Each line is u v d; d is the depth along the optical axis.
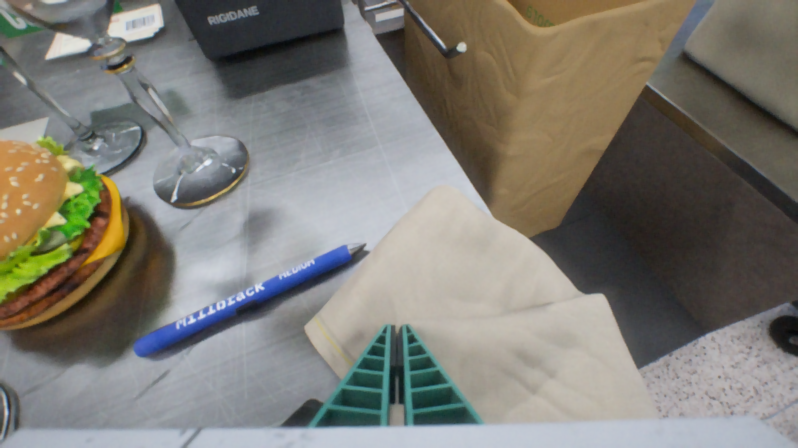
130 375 0.180
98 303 0.203
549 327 0.167
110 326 0.195
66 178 0.191
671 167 0.487
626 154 0.553
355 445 0.053
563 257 0.600
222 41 0.323
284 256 0.216
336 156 0.261
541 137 0.382
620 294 0.559
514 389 0.155
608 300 0.555
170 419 0.168
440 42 0.291
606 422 0.057
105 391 0.176
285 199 0.241
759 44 0.415
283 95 0.305
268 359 0.182
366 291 0.179
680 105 0.453
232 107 0.299
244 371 0.179
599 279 0.575
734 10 0.428
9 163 0.173
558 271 0.204
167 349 0.187
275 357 0.182
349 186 0.245
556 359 0.162
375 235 0.221
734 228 0.433
